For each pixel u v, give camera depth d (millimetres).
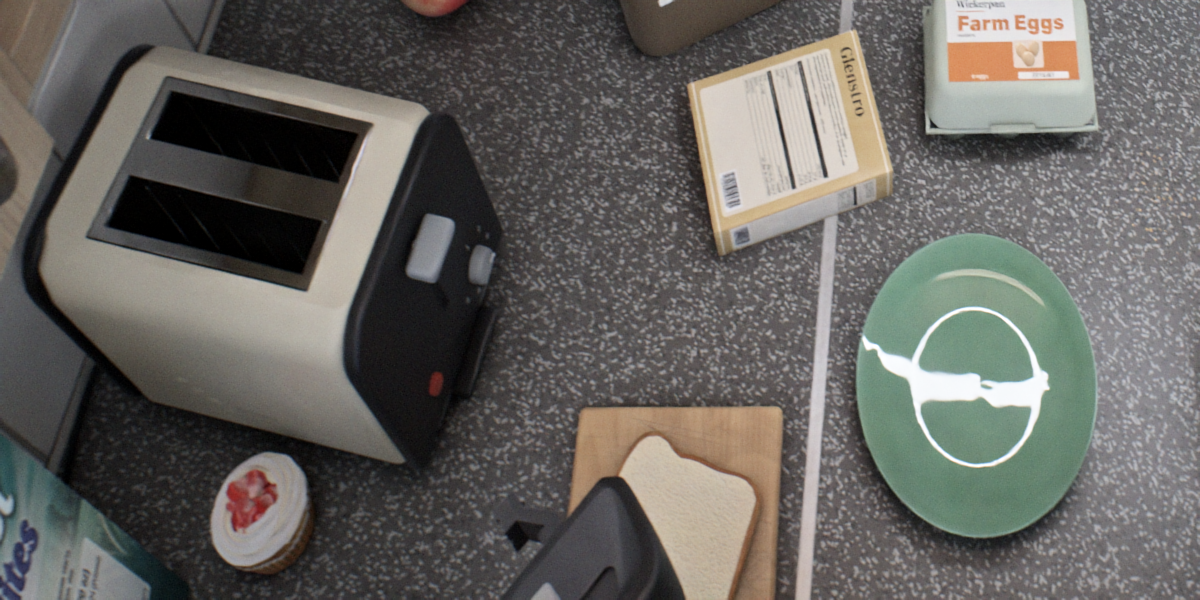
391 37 1157
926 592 938
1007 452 982
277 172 879
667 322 1033
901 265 1039
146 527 948
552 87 1136
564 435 987
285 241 900
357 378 840
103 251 850
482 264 987
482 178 1091
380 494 963
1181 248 1075
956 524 944
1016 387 1007
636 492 939
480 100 1128
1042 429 990
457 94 1130
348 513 956
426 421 945
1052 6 1103
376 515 955
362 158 887
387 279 859
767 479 959
